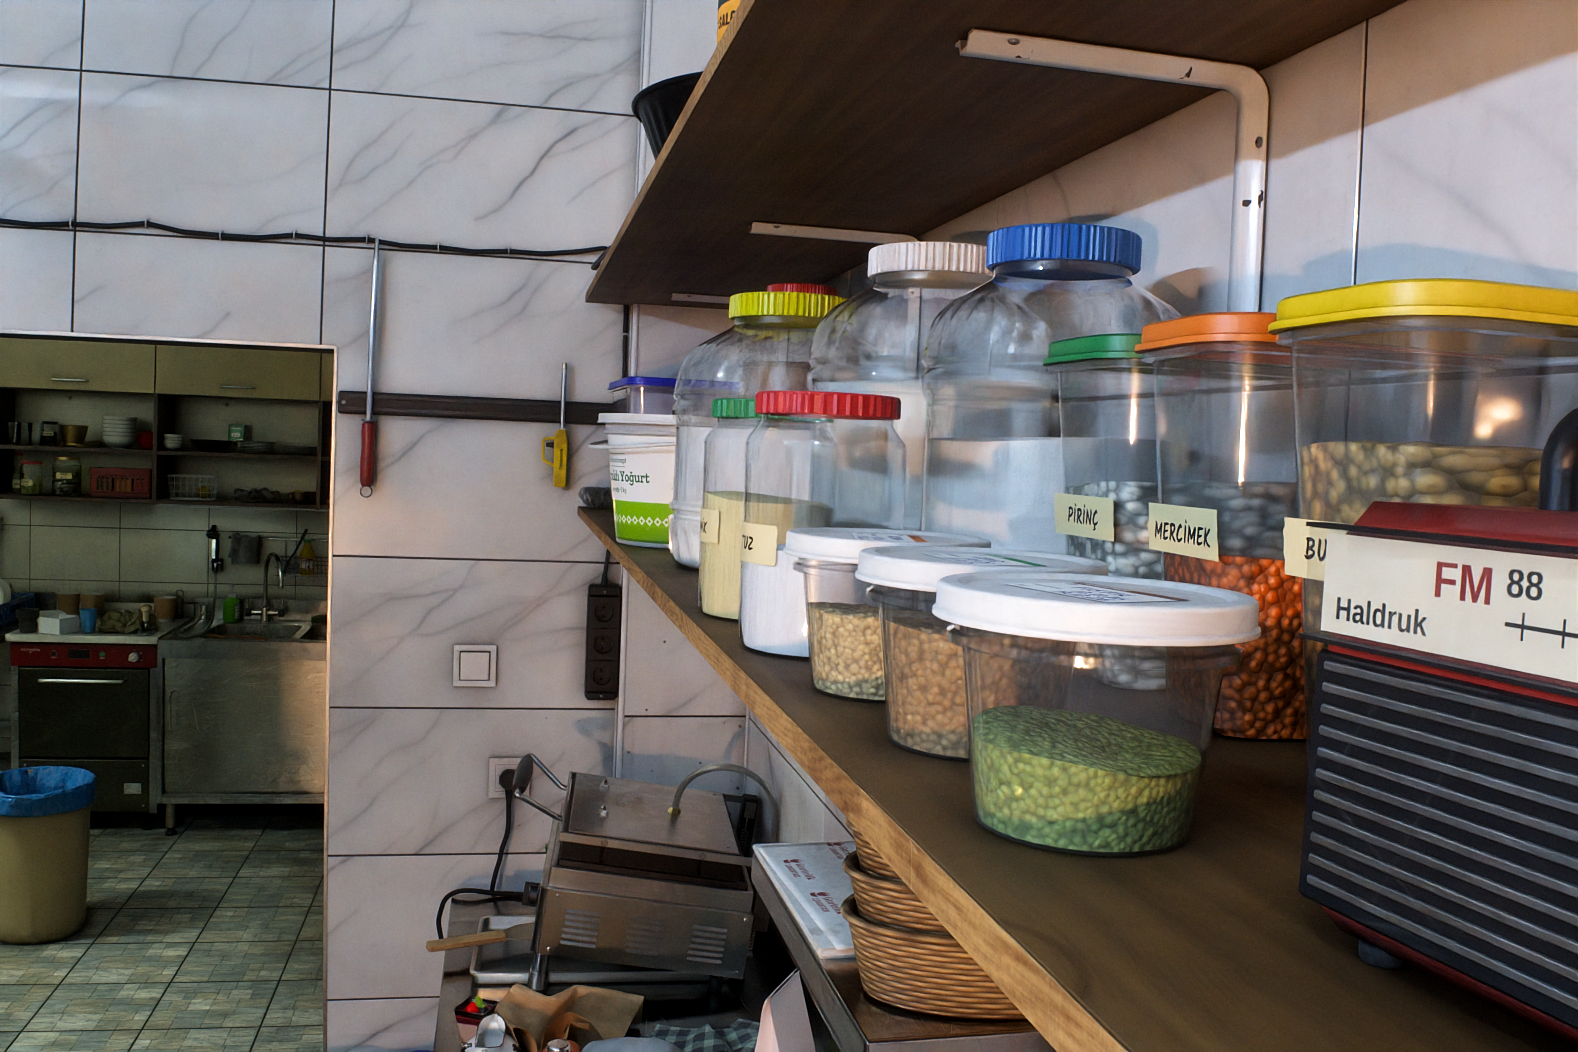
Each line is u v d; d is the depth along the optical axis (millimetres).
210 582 5940
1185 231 955
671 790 2399
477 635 2537
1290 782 524
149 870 4912
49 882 4133
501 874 2577
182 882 4806
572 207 2524
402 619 2504
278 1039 3597
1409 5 710
